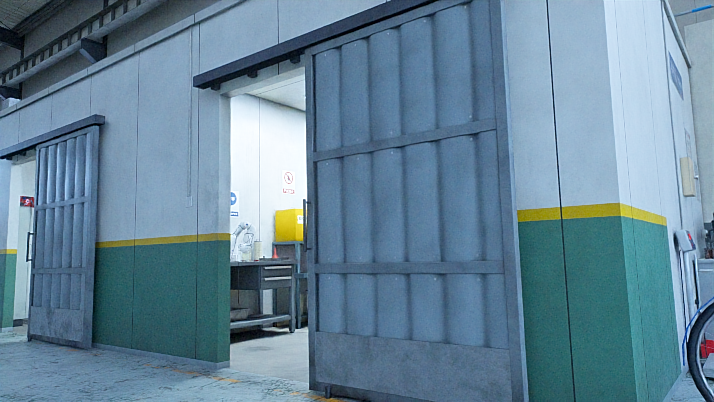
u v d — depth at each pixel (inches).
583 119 97.53
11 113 277.82
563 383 96.19
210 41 172.65
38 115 255.74
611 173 93.85
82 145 213.69
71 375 155.49
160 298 179.23
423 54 114.78
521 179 103.94
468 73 108.52
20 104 267.89
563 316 97.06
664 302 121.89
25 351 201.32
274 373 150.27
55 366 169.94
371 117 123.45
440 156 110.82
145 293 185.25
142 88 197.28
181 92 180.95
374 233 120.36
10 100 300.00
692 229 187.27
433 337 107.95
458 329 104.63
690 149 206.32
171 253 177.27
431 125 112.85
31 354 194.15
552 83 101.62
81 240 209.20
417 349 109.84
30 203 294.21
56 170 229.08
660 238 126.11
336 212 127.14
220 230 163.08
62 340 210.61
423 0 114.63
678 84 191.20
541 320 99.46
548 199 100.37
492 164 102.82
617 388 90.71
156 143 188.38
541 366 98.84
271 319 221.68
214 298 161.11
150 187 188.61
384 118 120.03
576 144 97.96
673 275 137.97
